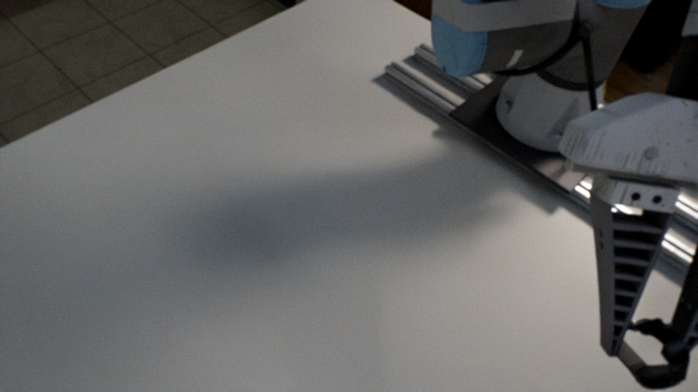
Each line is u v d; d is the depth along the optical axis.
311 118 0.682
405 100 0.714
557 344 0.503
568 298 0.535
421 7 1.594
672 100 0.240
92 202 0.580
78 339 0.482
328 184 0.614
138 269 0.530
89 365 0.467
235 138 0.653
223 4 2.297
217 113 0.679
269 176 0.617
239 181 0.610
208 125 0.664
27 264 0.527
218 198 0.592
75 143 0.634
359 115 0.690
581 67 0.553
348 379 0.471
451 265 0.552
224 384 0.463
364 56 0.771
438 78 0.747
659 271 0.561
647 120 0.241
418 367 0.482
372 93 0.720
